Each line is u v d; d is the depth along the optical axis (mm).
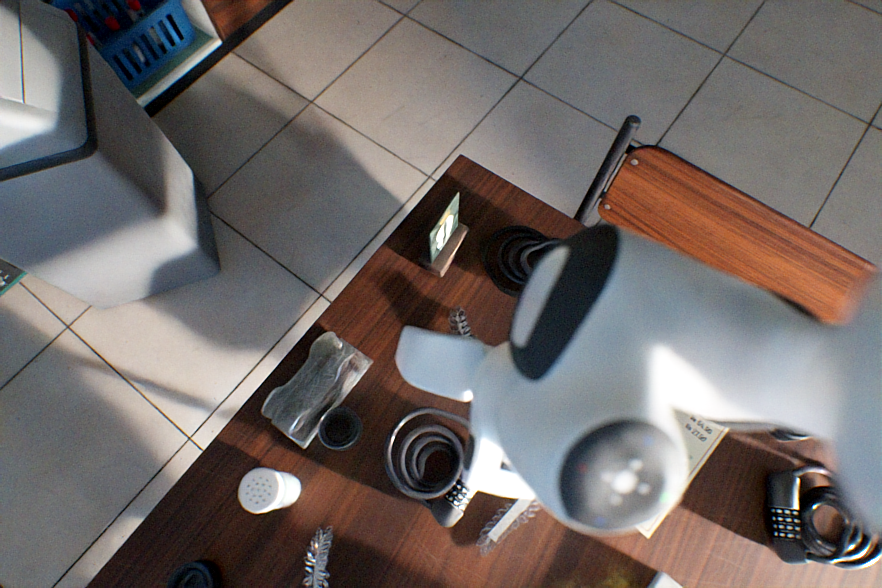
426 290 698
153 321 1486
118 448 1354
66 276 1288
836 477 592
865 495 121
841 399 124
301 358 666
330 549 581
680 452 261
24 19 966
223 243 1577
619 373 270
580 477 257
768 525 582
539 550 577
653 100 1752
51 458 1348
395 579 569
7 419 1388
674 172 696
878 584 558
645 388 267
